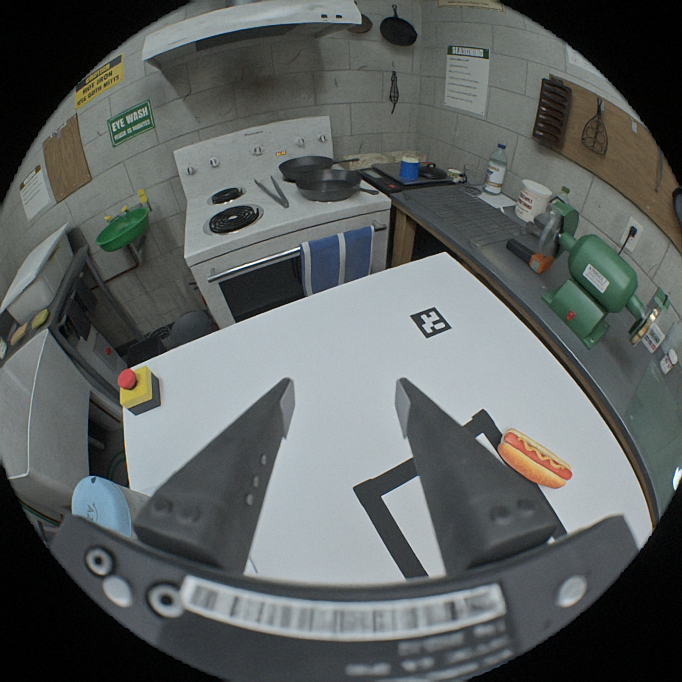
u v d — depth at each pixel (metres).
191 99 0.845
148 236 1.239
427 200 0.933
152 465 0.385
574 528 0.281
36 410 0.459
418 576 0.285
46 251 0.674
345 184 1.020
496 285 0.715
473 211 0.949
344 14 0.498
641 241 0.552
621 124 0.360
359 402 0.468
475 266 0.768
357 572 0.296
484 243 0.803
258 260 0.866
